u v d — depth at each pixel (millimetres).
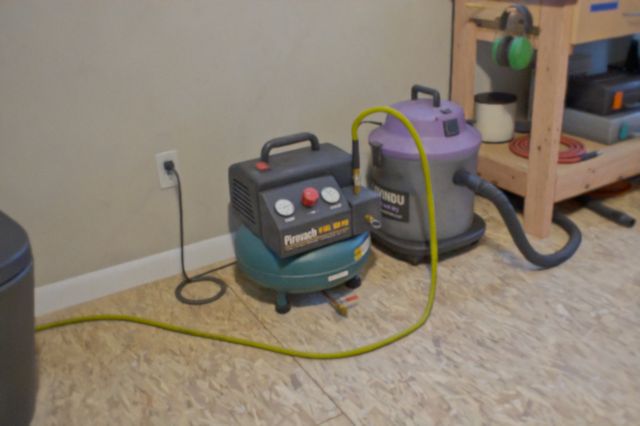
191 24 1813
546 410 1393
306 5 1974
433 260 1773
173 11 1775
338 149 1833
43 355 1674
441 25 2266
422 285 1904
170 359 1633
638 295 1790
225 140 1989
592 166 2138
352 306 1819
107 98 1763
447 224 1965
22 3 1578
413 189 1914
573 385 1462
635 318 1690
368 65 2165
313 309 1815
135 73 1779
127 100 1793
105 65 1731
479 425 1363
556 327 1673
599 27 1898
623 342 1598
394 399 1453
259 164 1722
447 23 2276
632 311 1720
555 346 1599
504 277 1921
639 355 1547
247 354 1637
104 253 1910
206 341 1698
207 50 1862
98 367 1616
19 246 1180
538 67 1959
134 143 1845
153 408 1465
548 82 1940
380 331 1700
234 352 1647
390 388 1488
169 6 1764
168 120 1873
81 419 1442
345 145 2228
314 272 1697
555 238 2135
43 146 1719
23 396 1345
